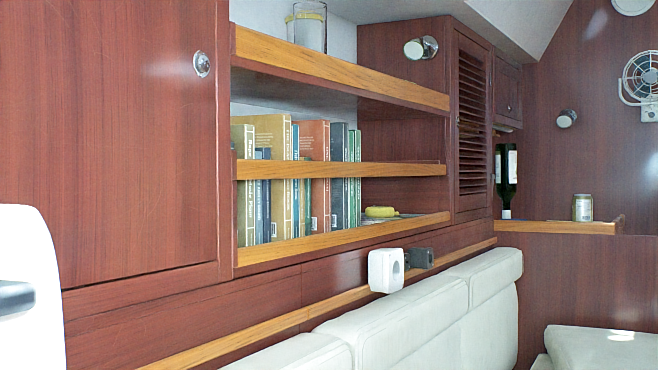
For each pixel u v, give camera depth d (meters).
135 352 0.734
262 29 1.480
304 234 1.279
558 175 2.584
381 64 1.877
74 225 0.664
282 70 1.018
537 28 2.351
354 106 1.473
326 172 1.171
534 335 2.150
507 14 2.007
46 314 0.288
